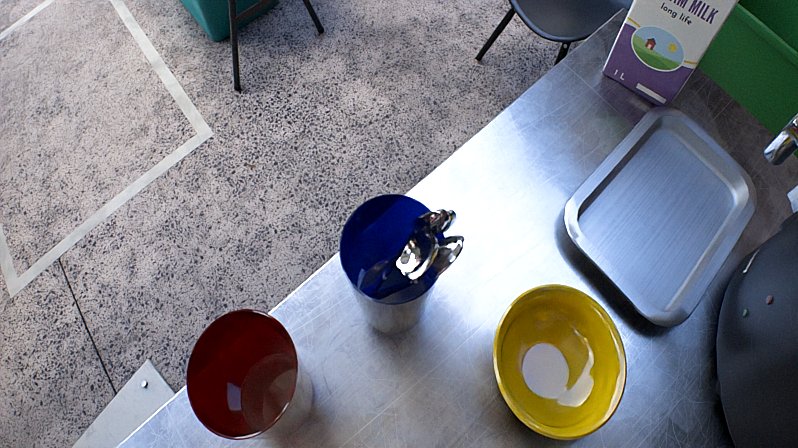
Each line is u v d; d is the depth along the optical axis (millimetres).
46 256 1442
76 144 1633
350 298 403
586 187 424
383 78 1715
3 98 1758
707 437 345
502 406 364
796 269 283
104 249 1450
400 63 1744
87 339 1325
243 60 1773
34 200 1536
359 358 382
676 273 404
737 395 323
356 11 1871
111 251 1446
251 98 1691
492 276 409
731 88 1156
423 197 443
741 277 363
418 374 376
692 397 359
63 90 1753
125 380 1275
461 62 1742
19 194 1549
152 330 1337
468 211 436
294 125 1633
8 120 1703
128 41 1852
